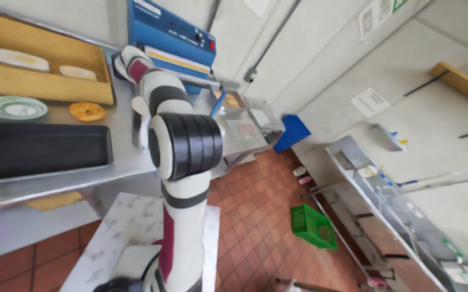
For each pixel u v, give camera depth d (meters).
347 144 2.351
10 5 0.517
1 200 0.354
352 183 1.862
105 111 0.595
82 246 0.919
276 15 0.945
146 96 0.166
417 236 1.918
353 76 2.208
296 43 1.244
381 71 1.995
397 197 2.031
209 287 0.505
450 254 1.807
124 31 0.677
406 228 1.983
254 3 0.820
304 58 1.479
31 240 0.710
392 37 1.897
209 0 0.720
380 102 2.033
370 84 2.086
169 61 0.654
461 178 1.684
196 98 0.950
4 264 0.774
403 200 1.995
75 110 0.517
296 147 3.026
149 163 0.574
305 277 1.680
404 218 2.015
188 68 0.774
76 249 0.902
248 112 1.416
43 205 0.715
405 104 1.883
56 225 0.768
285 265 1.619
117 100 0.626
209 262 0.544
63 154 0.449
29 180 0.390
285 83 1.731
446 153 1.724
